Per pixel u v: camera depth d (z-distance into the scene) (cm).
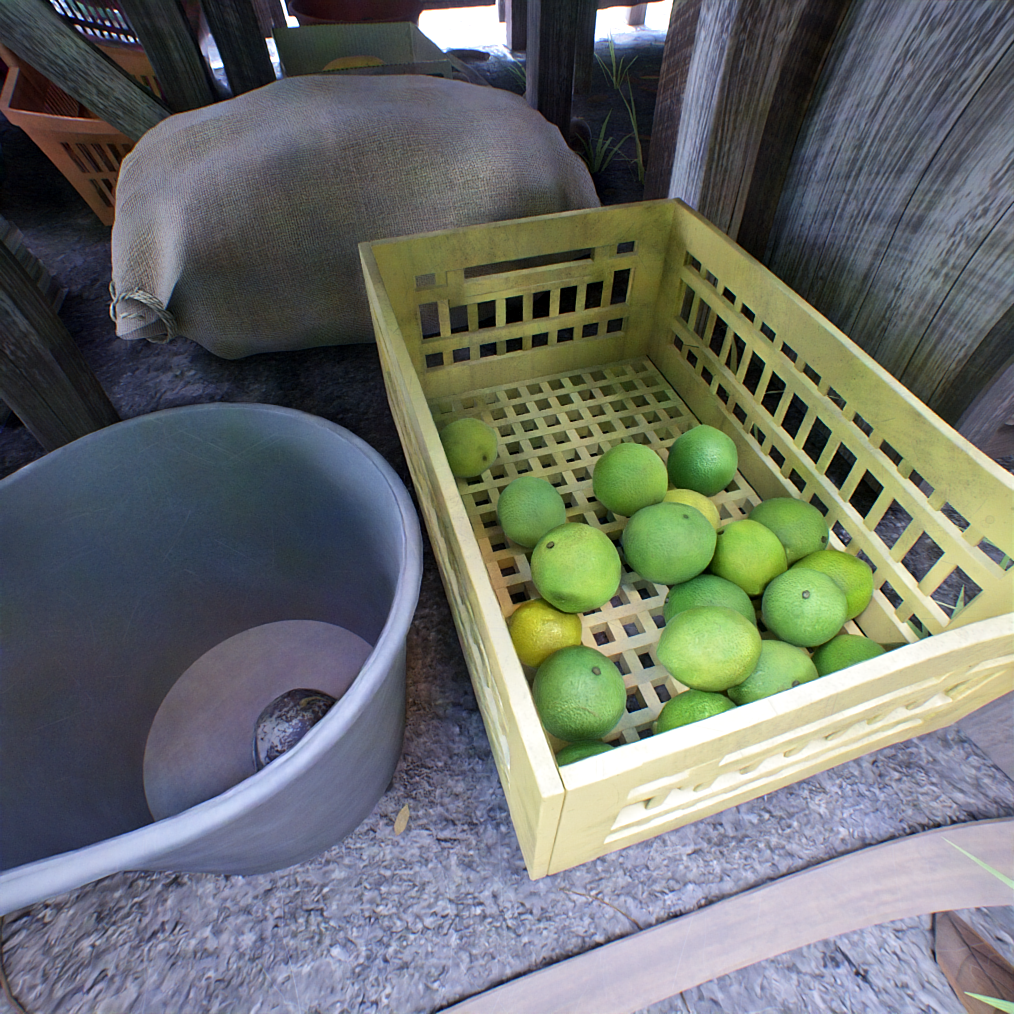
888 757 35.4
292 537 36.6
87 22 127.0
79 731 31.2
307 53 107.4
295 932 30.2
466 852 32.6
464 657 39.0
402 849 32.7
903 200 40.9
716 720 21.1
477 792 34.7
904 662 22.4
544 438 52.3
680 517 35.9
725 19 42.4
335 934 30.1
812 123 46.7
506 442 51.9
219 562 37.3
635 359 59.4
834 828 32.9
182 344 64.7
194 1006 28.9
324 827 28.4
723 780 28.3
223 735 36.6
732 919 29.3
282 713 31.8
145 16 64.9
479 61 141.4
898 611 36.8
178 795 34.2
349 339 61.8
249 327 55.4
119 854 17.6
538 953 29.4
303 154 51.5
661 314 55.9
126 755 34.1
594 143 102.8
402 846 32.8
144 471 31.9
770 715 21.2
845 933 30.1
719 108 45.3
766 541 37.2
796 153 48.9
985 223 36.8
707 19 44.1
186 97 69.1
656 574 36.3
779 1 41.8
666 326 55.5
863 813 33.4
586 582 33.6
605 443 51.7
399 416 46.0
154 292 54.7
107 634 33.7
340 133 52.4
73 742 30.5
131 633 35.2
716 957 28.4
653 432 52.5
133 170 55.5
